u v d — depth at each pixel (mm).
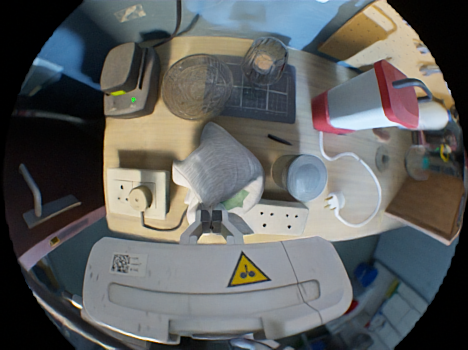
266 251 115
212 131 247
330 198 317
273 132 311
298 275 99
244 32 256
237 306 82
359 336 944
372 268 1252
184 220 323
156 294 81
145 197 245
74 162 416
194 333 63
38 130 357
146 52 217
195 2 164
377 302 1057
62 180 295
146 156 299
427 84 139
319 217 346
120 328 53
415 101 109
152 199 268
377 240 1413
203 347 1007
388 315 772
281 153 318
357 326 1154
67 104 535
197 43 272
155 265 96
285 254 114
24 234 86
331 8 132
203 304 82
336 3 114
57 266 1175
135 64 199
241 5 175
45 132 403
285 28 224
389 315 756
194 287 88
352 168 336
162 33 244
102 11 106
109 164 294
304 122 313
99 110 800
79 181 353
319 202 340
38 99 296
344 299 73
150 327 60
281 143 315
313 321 63
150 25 208
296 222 303
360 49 195
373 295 1175
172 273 94
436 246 523
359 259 1422
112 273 82
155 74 250
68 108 603
